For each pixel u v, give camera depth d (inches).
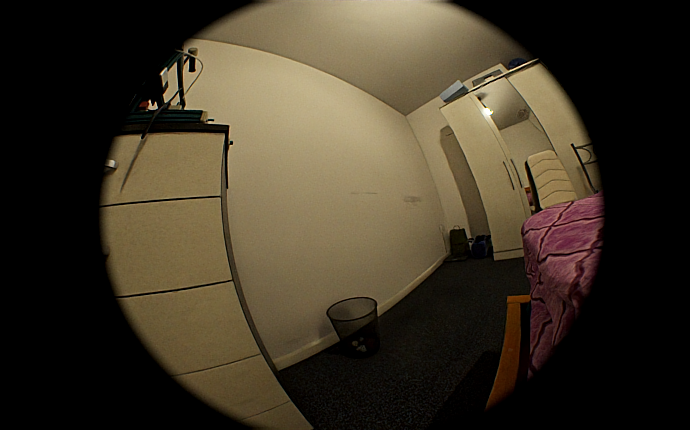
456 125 55.50
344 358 22.78
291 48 37.22
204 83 21.78
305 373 18.93
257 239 26.11
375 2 21.74
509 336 8.11
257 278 24.19
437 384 12.25
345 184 43.10
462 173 76.58
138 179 6.07
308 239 32.57
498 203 48.16
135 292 4.56
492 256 54.16
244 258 23.77
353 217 41.90
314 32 32.34
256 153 29.27
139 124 5.59
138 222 5.87
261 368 8.30
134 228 5.57
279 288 26.08
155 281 5.91
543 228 5.85
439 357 17.52
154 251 6.41
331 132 45.10
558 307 2.68
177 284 6.99
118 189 4.78
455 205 82.09
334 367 20.39
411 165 74.81
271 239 27.77
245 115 28.65
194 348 5.95
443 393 10.37
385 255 45.99
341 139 47.06
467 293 35.20
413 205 64.46
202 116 9.79
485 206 52.33
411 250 55.43
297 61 44.26
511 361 5.58
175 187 8.24
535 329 3.73
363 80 62.05
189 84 19.19
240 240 24.11
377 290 40.65
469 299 31.93
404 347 22.88
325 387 15.47
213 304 8.26
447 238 82.98
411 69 55.70
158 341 4.36
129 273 4.62
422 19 27.47
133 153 5.64
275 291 25.44
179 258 7.61
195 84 20.24
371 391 13.86
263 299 23.63
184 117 8.65
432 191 84.16
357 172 47.48
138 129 5.60
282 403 7.46
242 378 6.96
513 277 31.72
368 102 68.00
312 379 17.39
